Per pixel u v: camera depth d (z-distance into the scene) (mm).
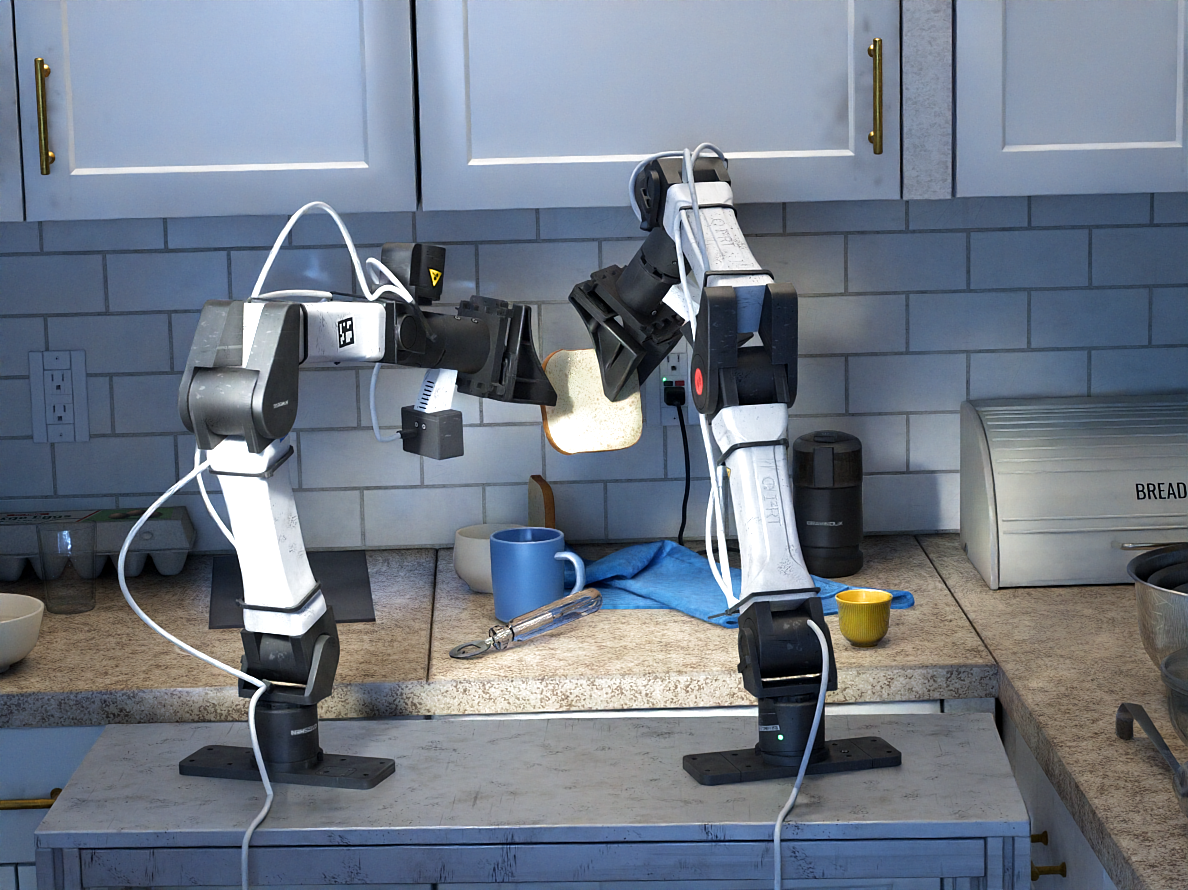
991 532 3473
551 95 3352
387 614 3425
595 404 3168
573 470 3749
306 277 3693
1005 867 2676
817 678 2842
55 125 3330
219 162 3352
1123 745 2851
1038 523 3480
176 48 3328
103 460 3726
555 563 3356
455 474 3745
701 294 2869
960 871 2673
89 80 3331
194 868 2692
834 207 3700
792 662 2810
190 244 3680
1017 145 3381
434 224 3687
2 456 3720
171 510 3679
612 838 2674
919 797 2731
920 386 3745
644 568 3573
